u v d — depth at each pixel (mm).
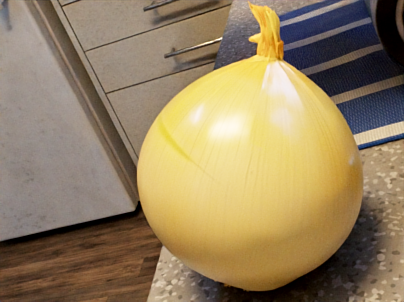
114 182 1993
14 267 2117
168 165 223
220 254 220
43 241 2189
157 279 291
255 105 218
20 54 1785
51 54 1776
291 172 211
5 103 1884
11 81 1839
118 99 1903
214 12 1710
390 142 313
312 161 214
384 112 336
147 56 1810
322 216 216
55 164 1986
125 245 1983
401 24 321
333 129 225
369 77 374
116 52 1817
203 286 275
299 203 211
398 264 244
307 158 214
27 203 2092
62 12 1771
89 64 1850
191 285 278
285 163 211
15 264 2130
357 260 254
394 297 231
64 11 1768
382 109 340
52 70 1800
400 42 325
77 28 1792
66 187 2031
